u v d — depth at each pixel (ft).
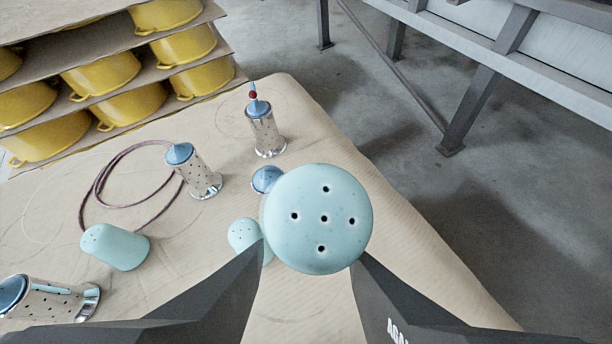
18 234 1.426
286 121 1.726
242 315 0.304
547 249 3.343
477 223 3.649
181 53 2.799
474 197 3.888
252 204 1.369
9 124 2.491
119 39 2.578
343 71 6.203
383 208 1.270
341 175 0.291
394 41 5.843
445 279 1.051
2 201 1.588
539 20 2.674
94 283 1.199
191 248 1.259
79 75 2.513
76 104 2.657
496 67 3.077
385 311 0.252
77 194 1.552
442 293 1.022
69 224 1.427
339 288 1.076
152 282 1.181
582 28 2.413
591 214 3.543
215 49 3.017
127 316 1.105
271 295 1.090
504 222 3.614
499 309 1.011
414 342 0.201
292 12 8.508
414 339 0.201
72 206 1.501
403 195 4.044
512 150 4.311
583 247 3.309
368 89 5.692
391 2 4.093
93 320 1.112
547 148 4.256
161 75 2.810
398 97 5.422
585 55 2.478
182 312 0.219
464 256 3.408
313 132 1.637
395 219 1.229
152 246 1.289
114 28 2.763
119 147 1.763
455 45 3.427
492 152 4.333
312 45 7.096
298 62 6.665
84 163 1.707
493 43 3.120
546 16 2.608
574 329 2.831
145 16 2.469
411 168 4.327
